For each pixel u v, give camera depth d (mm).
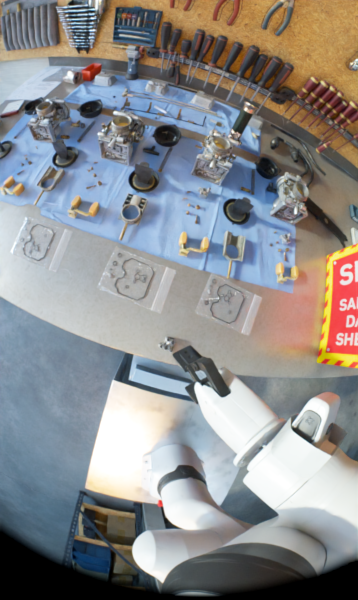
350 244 605
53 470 591
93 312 337
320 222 582
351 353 342
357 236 610
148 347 347
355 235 607
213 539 91
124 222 404
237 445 142
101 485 279
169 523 509
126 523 438
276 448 112
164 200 447
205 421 446
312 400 126
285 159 630
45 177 368
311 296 485
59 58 476
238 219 478
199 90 629
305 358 427
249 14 315
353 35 256
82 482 624
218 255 444
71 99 463
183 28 392
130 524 438
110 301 353
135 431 387
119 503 616
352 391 1415
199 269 422
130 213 416
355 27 229
